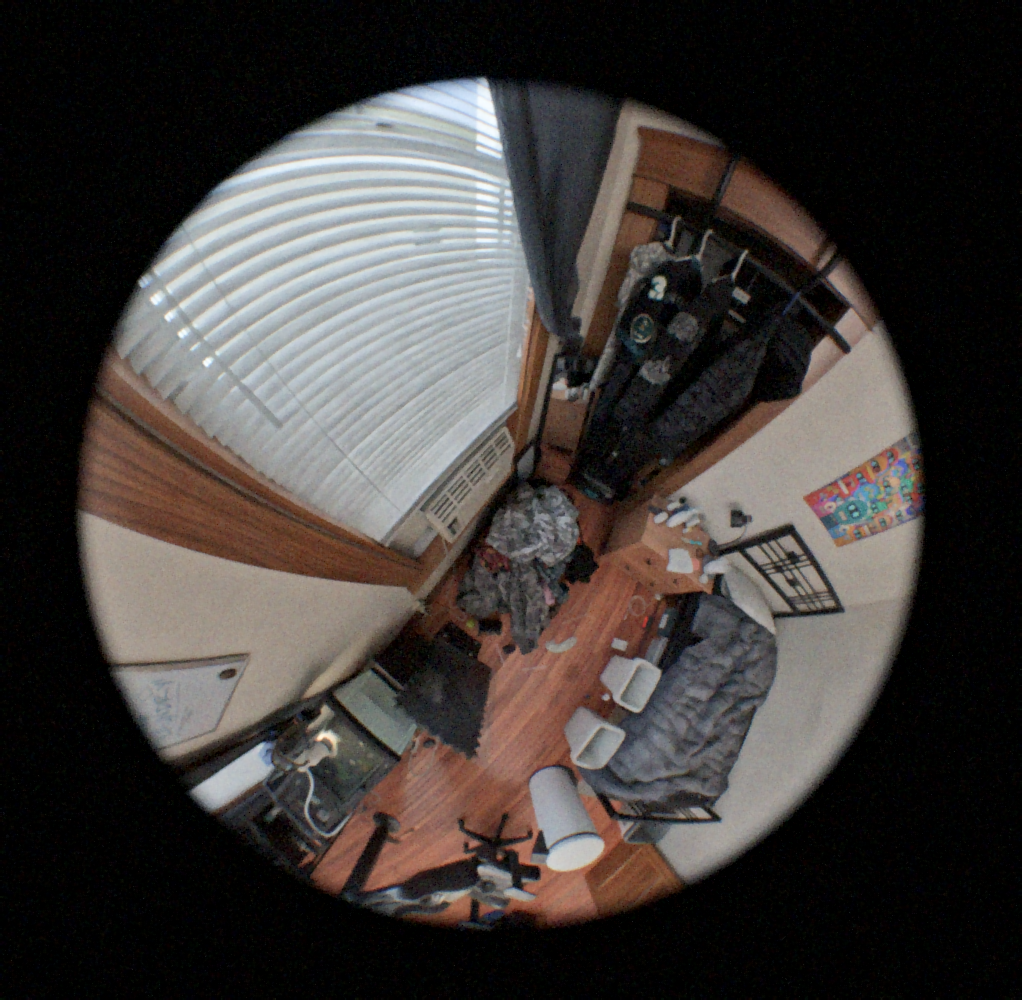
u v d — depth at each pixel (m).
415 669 0.854
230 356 0.084
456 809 0.657
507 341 0.504
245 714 0.179
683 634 1.013
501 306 0.378
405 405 0.371
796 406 0.320
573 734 0.904
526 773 0.859
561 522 1.033
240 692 0.174
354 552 0.413
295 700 0.389
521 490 1.128
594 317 0.687
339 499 0.347
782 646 0.688
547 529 0.964
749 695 0.574
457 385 0.463
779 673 0.575
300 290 0.103
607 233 0.362
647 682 0.962
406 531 0.773
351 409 0.266
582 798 0.704
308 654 0.402
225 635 0.153
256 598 0.213
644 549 1.123
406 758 0.860
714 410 0.495
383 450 0.381
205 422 0.091
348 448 0.305
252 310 0.078
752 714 0.537
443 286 0.240
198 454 0.088
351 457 0.321
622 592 1.505
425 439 0.477
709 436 0.779
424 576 0.909
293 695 0.373
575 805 0.497
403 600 0.929
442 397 0.445
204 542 0.109
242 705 0.174
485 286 0.301
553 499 1.091
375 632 0.809
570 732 0.942
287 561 0.248
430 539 0.954
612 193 0.218
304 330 0.137
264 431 0.164
